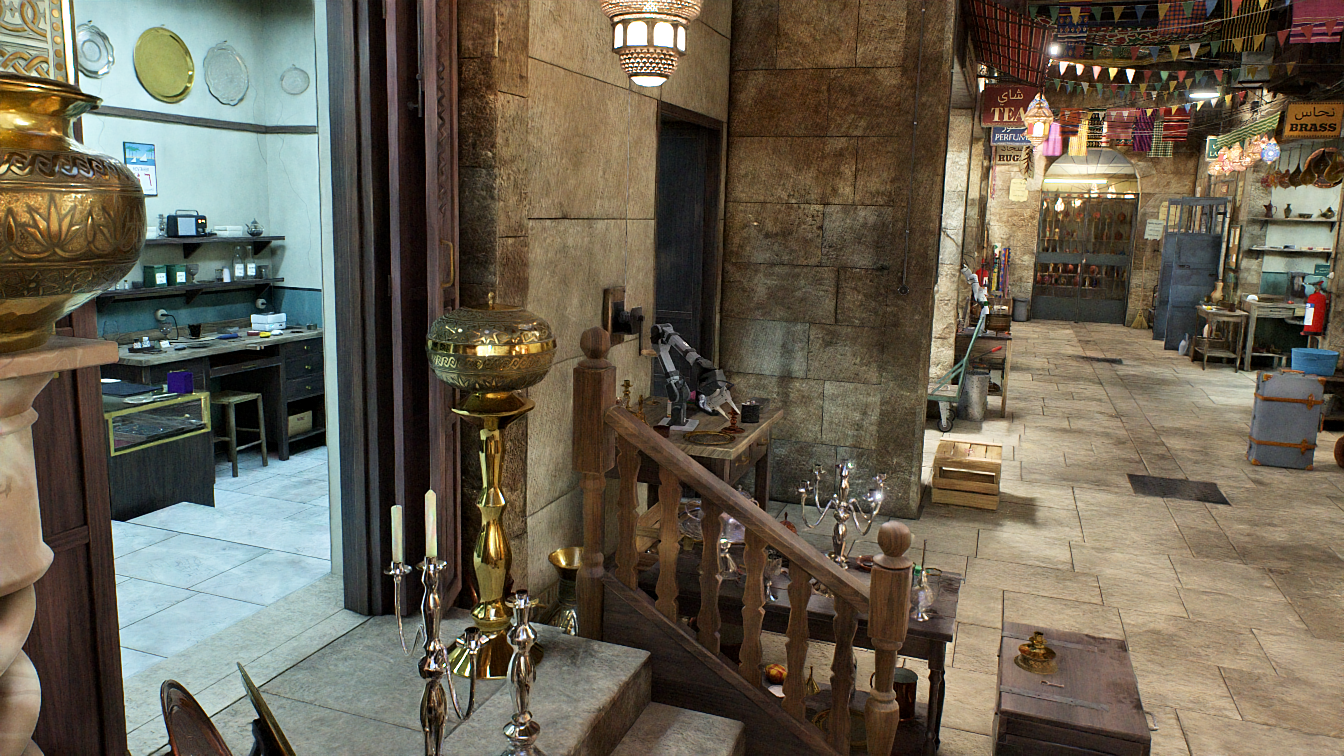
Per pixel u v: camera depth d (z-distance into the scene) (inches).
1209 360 486.72
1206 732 130.94
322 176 120.62
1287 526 222.44
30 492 53.26
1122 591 180.23
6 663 53.03
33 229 45.18
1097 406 360.97
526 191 132.71
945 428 309.23
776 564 110.29
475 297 128.19
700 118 201.80
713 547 107.05
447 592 117.74
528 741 82.66
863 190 212.60
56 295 48.41
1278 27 388.36
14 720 54.10
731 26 219.30
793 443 227.04
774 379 226.33
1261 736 130.33
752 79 217.56
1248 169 476.56
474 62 123.00
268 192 267.61
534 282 137.07
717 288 224.02
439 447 111.95
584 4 144.81
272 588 124.08
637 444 107.15
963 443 243.61
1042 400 370.17
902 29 204.82
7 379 48.84
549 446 146.06
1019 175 649.97
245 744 88.52
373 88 106.60
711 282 221.50
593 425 108.43
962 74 240.37
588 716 95.27
